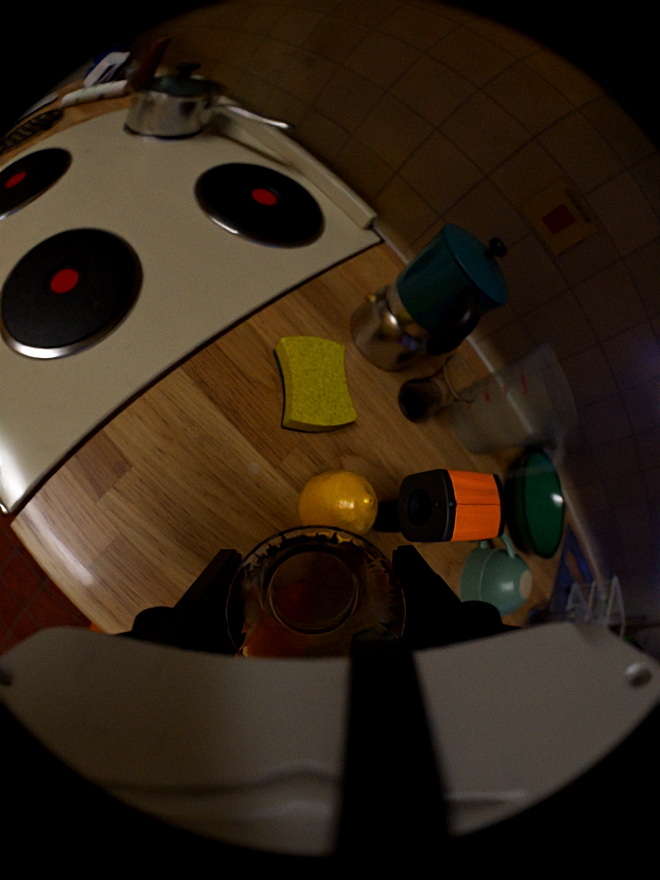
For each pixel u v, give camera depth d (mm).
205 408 249
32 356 174
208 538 221
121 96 281
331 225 407
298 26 205
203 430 243
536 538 420
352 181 423
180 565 204
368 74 265
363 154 379
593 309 333
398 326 311
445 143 306
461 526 153
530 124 215
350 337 357
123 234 244
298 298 335
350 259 404
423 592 72
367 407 338
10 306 162
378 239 457
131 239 247
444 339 239
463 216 371
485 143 275
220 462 243
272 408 281
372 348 342
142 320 237
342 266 391
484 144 277
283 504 260
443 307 263
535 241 332
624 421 388
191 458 232
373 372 359
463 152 302
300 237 354
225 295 286
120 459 203
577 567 545
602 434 432
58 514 166
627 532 490
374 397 348
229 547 226
